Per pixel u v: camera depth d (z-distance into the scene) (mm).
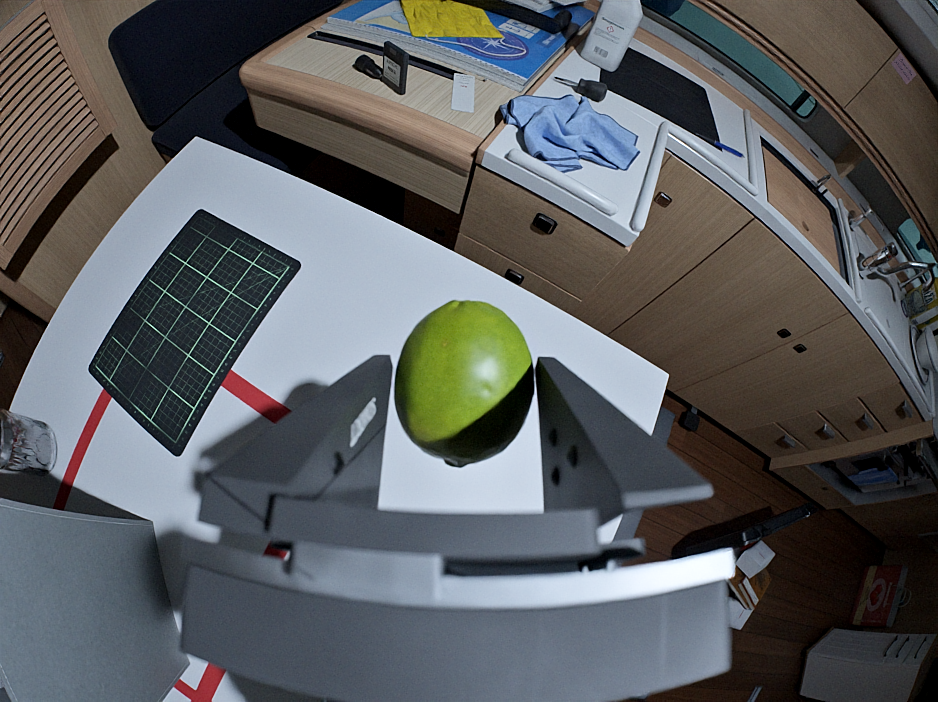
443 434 142
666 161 647
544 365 141
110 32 427
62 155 452
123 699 153
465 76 577
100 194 712
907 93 350
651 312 1054
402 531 55
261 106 593
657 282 943
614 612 50
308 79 521
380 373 138
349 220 527
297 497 66
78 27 330
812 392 896
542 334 517
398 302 499
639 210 483
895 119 441
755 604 969
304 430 86
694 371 1170
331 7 1066
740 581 1040
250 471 66
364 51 575
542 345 512
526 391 149
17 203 385
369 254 514
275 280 479
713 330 966
